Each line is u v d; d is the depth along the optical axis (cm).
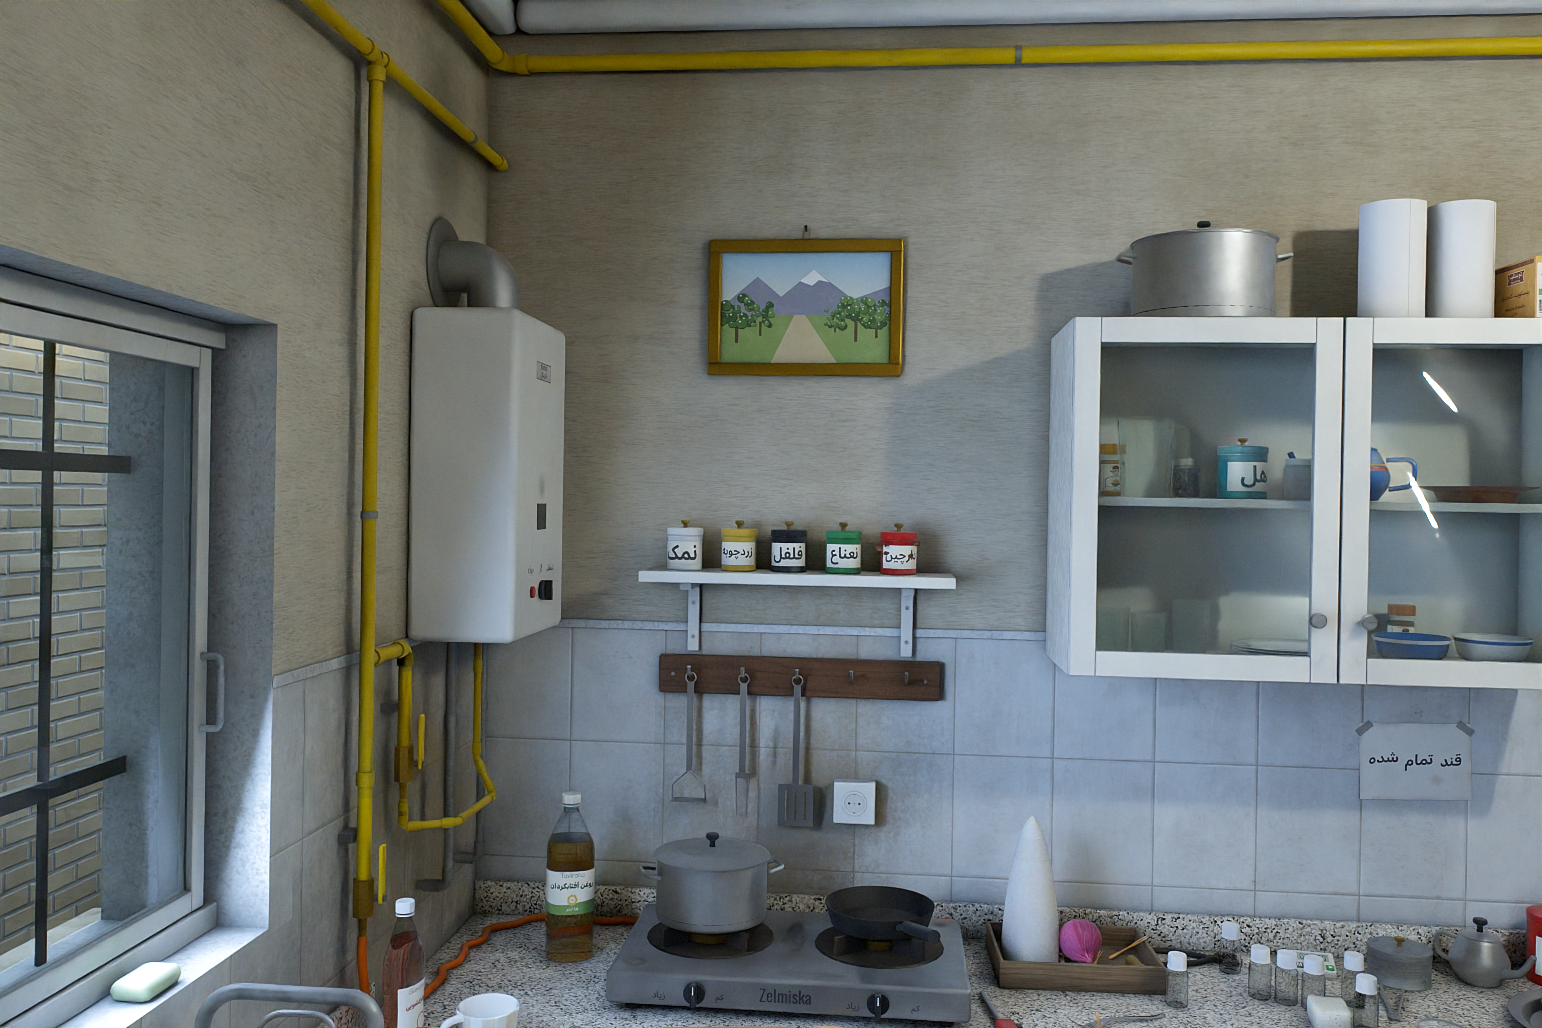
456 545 221.8
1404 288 225.9
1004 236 253.5
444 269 234.7
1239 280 222.3
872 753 256.4
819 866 257.5
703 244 259.6
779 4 250.9
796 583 242.6
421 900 233.5
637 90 261.0
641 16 254.2
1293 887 248.1
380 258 198.6
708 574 244.4
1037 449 252.9
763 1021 211.2
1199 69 249.5
